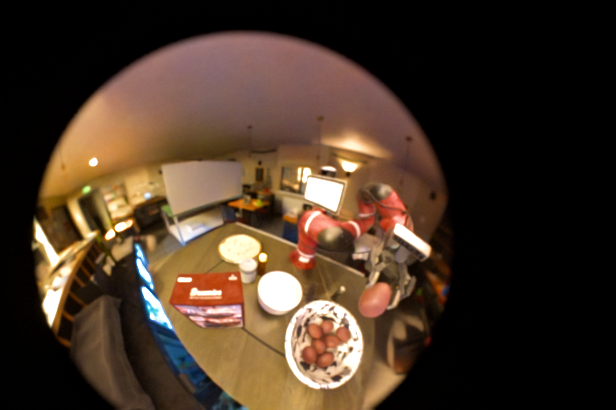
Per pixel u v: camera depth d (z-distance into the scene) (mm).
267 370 238
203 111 869
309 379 146
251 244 810
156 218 3435
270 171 3276
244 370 242
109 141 555
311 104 586
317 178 448
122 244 876
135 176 2523
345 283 515
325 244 383
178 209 1735
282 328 376
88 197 1820
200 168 1715
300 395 134
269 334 360
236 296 245
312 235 455
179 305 224
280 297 496
